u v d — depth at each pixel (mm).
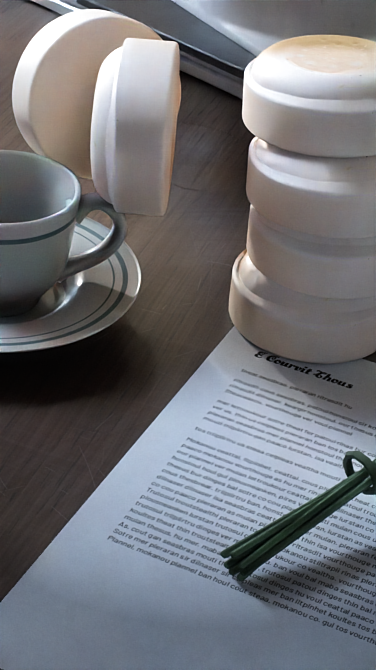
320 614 507
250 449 578
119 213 631
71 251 660
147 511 542
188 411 594
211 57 821
